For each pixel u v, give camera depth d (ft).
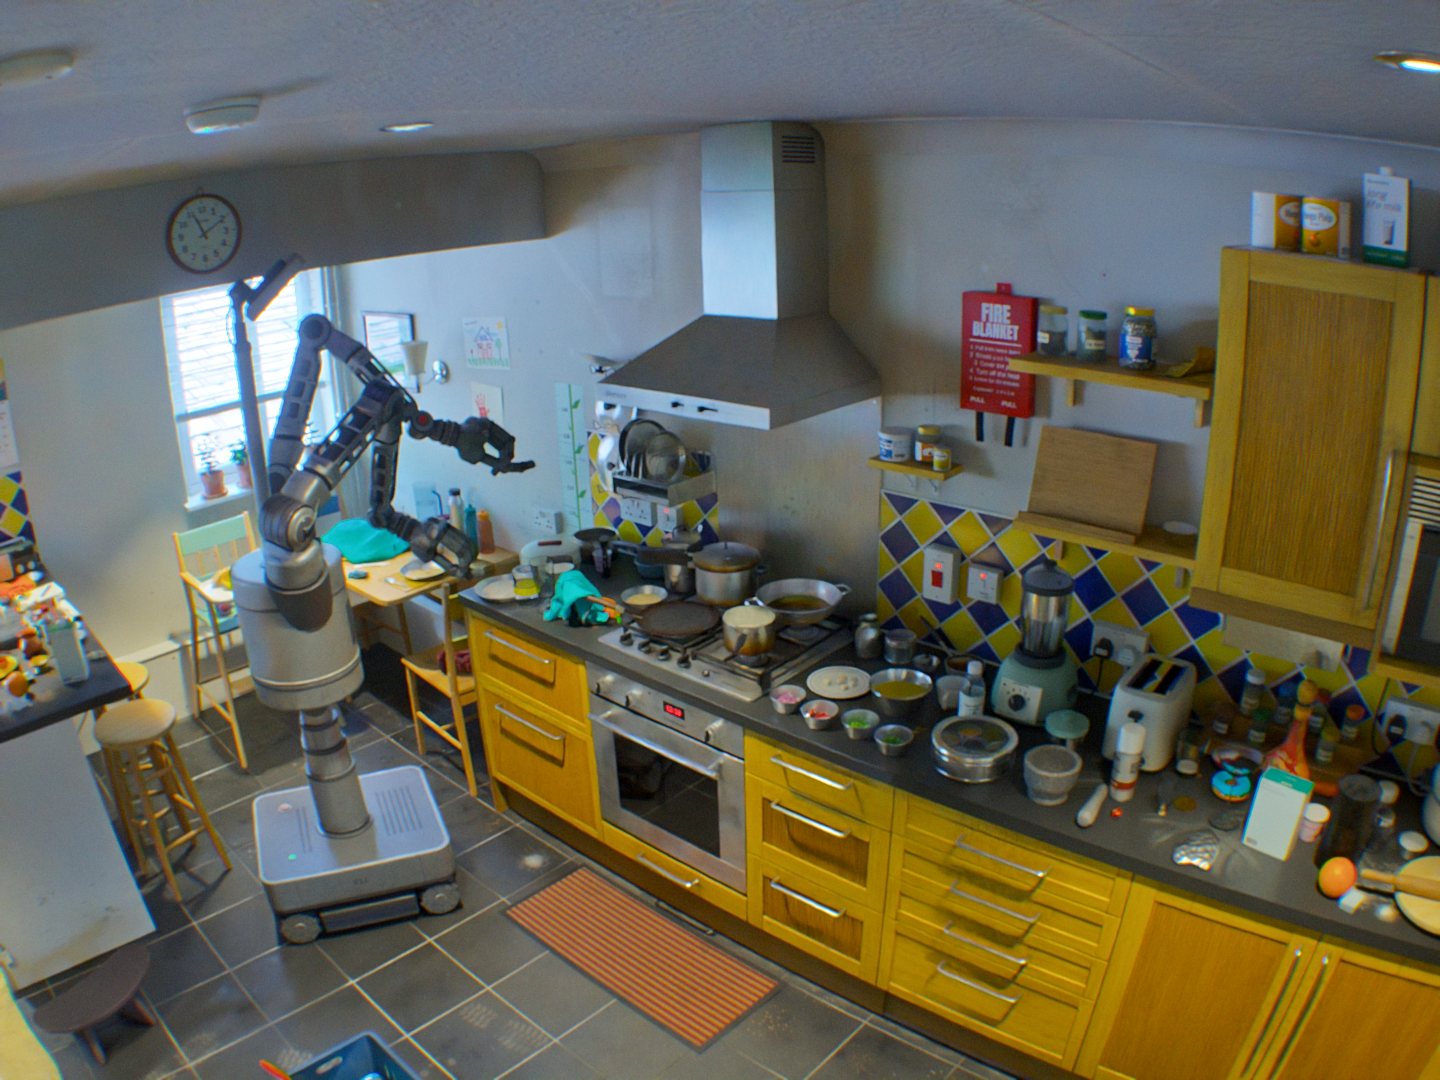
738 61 4.068
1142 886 5.852
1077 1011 6.450
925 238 7.950
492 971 8.850
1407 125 4.002
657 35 3.278
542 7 2.614
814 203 8.354
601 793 9.802
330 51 2.889
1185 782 6.552
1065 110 5.962
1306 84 3.355
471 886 10.143
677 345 8.623
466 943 9.237
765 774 8.054
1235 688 7.024
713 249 8.522
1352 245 5.585
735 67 4.278
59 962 7.974
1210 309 6.479
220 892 9.700
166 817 11.000
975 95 5.383
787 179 8.039
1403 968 4.561
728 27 3.155
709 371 8.161
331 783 9.316
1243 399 5.542
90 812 8.236
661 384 8.319
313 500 8.124
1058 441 7.415
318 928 9.046
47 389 11.344
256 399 8.233
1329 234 5.002
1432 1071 4.419
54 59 1.994
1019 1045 6.913
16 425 11.069
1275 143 5.671
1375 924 4.719
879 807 7.290
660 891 9.929
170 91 3.041
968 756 6.793
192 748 12.669
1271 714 6.507
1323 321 5.039
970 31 3.127
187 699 13.522
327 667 8.728
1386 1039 4.684
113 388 12.141
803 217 8.277
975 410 7.928
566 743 9.997
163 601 13.335
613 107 6.089
